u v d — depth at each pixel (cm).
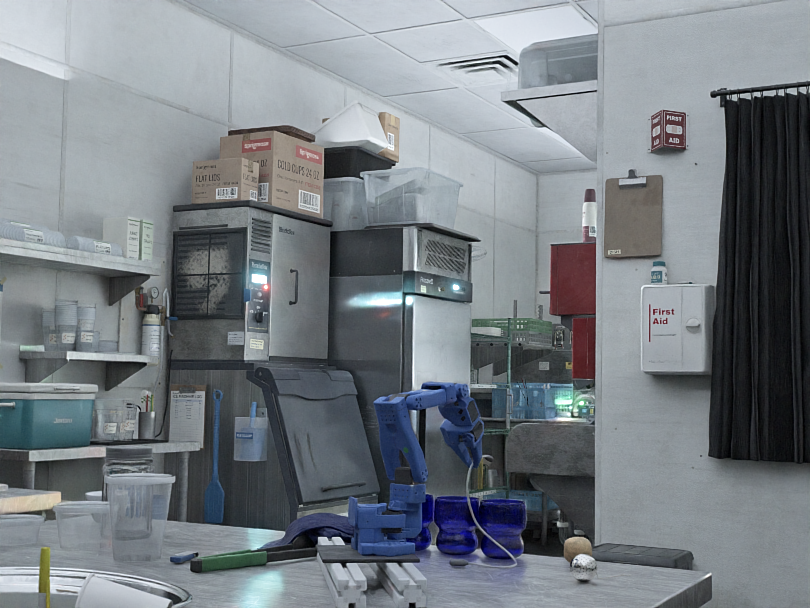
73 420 444.0
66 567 182.0
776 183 390.1
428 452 603.5
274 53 659.2
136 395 549.5
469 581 175.2
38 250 458.5
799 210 393.0
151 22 564.4
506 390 838.3
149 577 173.8
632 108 429.9
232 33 623.1
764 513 395.9
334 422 570.9
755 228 394.2
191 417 553.8
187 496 554.7
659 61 426.1
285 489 527.1
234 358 547.0
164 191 570.5
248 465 538.4
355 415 591.6
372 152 638.1
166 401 559.9
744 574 397.6
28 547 203.1
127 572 178.1
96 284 526.7
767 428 390.8
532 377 935.6
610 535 421.9
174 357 565.1
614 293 427.9
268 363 552.1
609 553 391.7
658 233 419.4
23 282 487.8
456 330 637.1
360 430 590.8
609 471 423.8
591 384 437.5
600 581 177.6
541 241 1021.0
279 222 572.6
